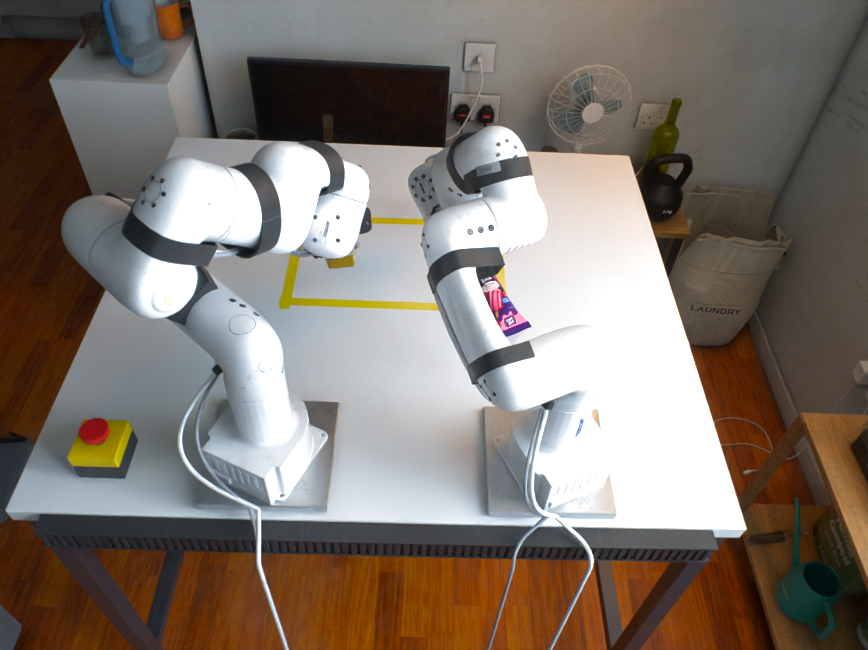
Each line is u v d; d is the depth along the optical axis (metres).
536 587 1.840
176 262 0.680
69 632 1.705
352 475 1.056
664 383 1.205
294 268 1.354
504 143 0.904
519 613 1.792
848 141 1.976
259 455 0.970
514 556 0.978
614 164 1.646
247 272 1.341
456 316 0.864
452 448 1.097
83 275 2.539
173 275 0.682
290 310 1.279
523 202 0.906
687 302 2.284
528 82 2.069
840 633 1.665
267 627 1.738
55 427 1.086
